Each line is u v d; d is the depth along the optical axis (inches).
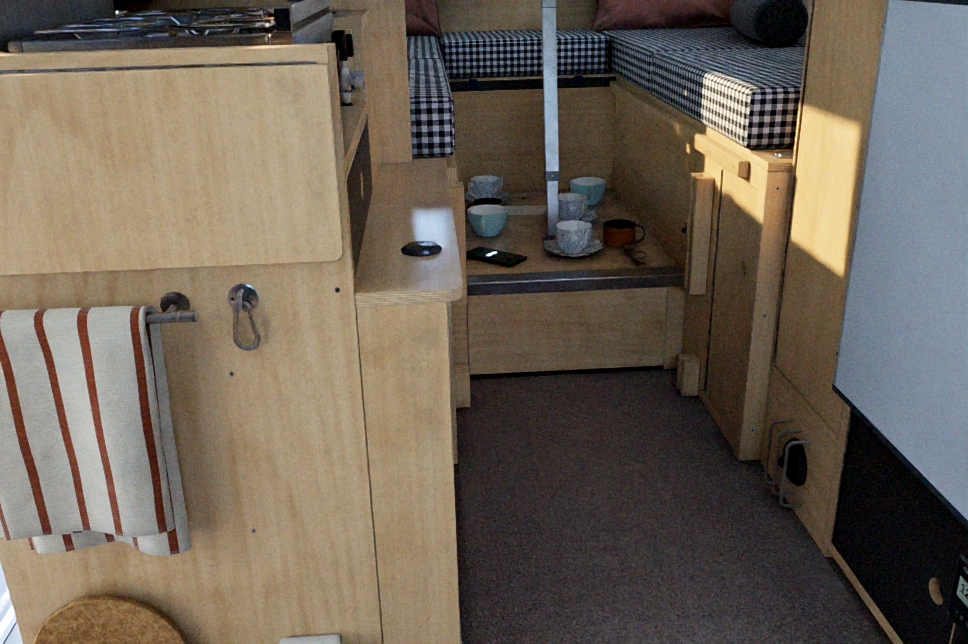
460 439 73.17
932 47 40.95
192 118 34.22
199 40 34.83
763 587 55.24
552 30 87.41
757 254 62.89
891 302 45.66
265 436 40.72
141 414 37.22
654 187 91.26
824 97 54.94
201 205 35.50
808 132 57.46
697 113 74.34
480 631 52.21
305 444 41.00
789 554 58.20
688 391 78.98
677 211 83.22
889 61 44.78
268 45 34.82
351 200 39.16
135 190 35.11
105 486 38.33
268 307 38.40
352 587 44.16
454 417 68.04
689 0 112.33
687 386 78.79
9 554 42.20
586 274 81.51
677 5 112.34
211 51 33.95
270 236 36.15
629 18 112.87
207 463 41.05
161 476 38.63
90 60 33.79
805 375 59.66
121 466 37.75
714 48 89.27
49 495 38.77
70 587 43.11
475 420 76.13
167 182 35.07
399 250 43.89
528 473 68.10
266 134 34.62
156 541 40.72
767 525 61.20
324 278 38.07
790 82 64.54
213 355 39.07
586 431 73.91
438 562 43.98
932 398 42.28
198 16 48.79
